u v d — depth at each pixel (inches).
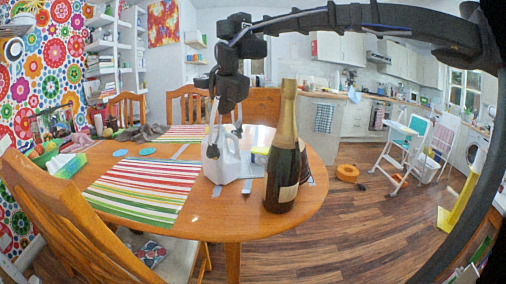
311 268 32.87
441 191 40.09
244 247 41.95
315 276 30.39
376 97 91.92
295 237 43.53
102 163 26.03
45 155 19.98
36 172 5.14
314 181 20.82
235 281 22.34
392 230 35.54
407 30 4.74
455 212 21.03
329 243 39.09
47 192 4.71
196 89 46.82
